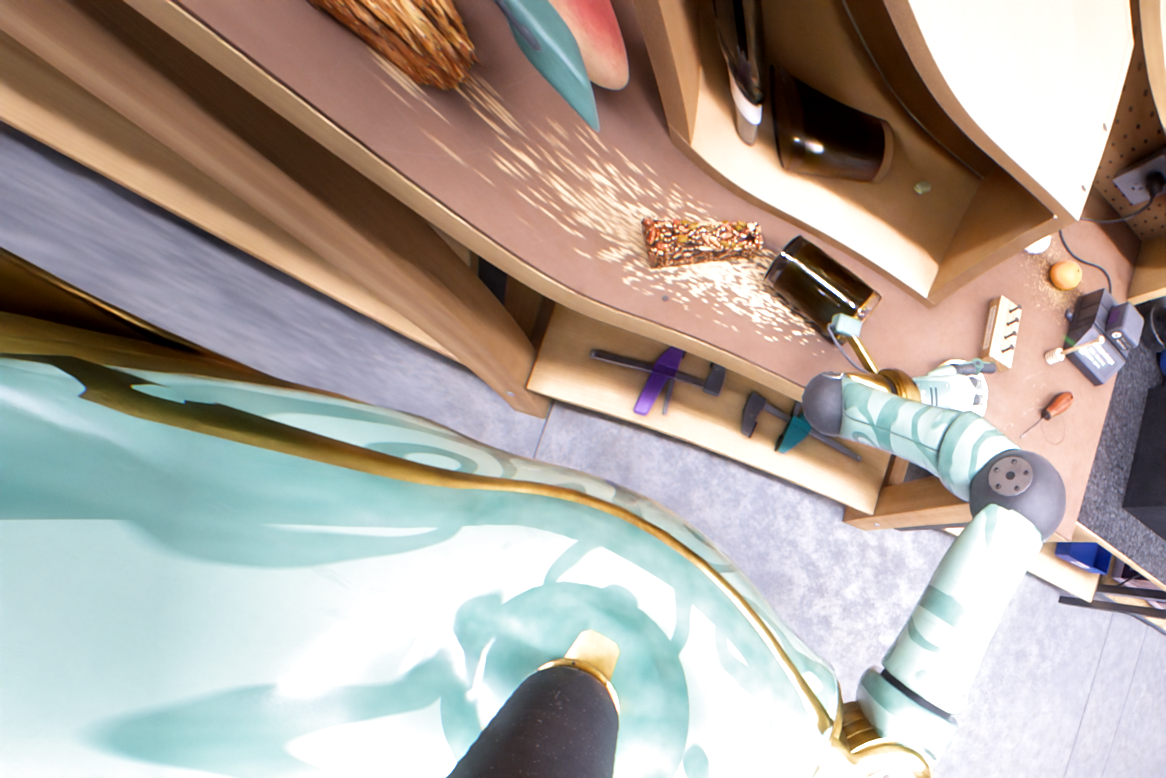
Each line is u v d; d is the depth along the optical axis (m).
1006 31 0.223
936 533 1.560
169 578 0.079
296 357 0.540
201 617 0.079
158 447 0.082
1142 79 0.413
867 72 0.334
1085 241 0.629
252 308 0.526
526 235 0.242
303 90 0.208
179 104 0.287
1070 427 0.719
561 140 0.244
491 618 0.118
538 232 0.245
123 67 0.282
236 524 0.082
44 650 0.076
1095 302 0.621
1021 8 0.226
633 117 0.260
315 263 0.447
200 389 0.087
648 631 0.164
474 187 0.229
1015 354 0.610
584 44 0.228
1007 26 0.223
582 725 0.110
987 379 0.592
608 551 0.143
